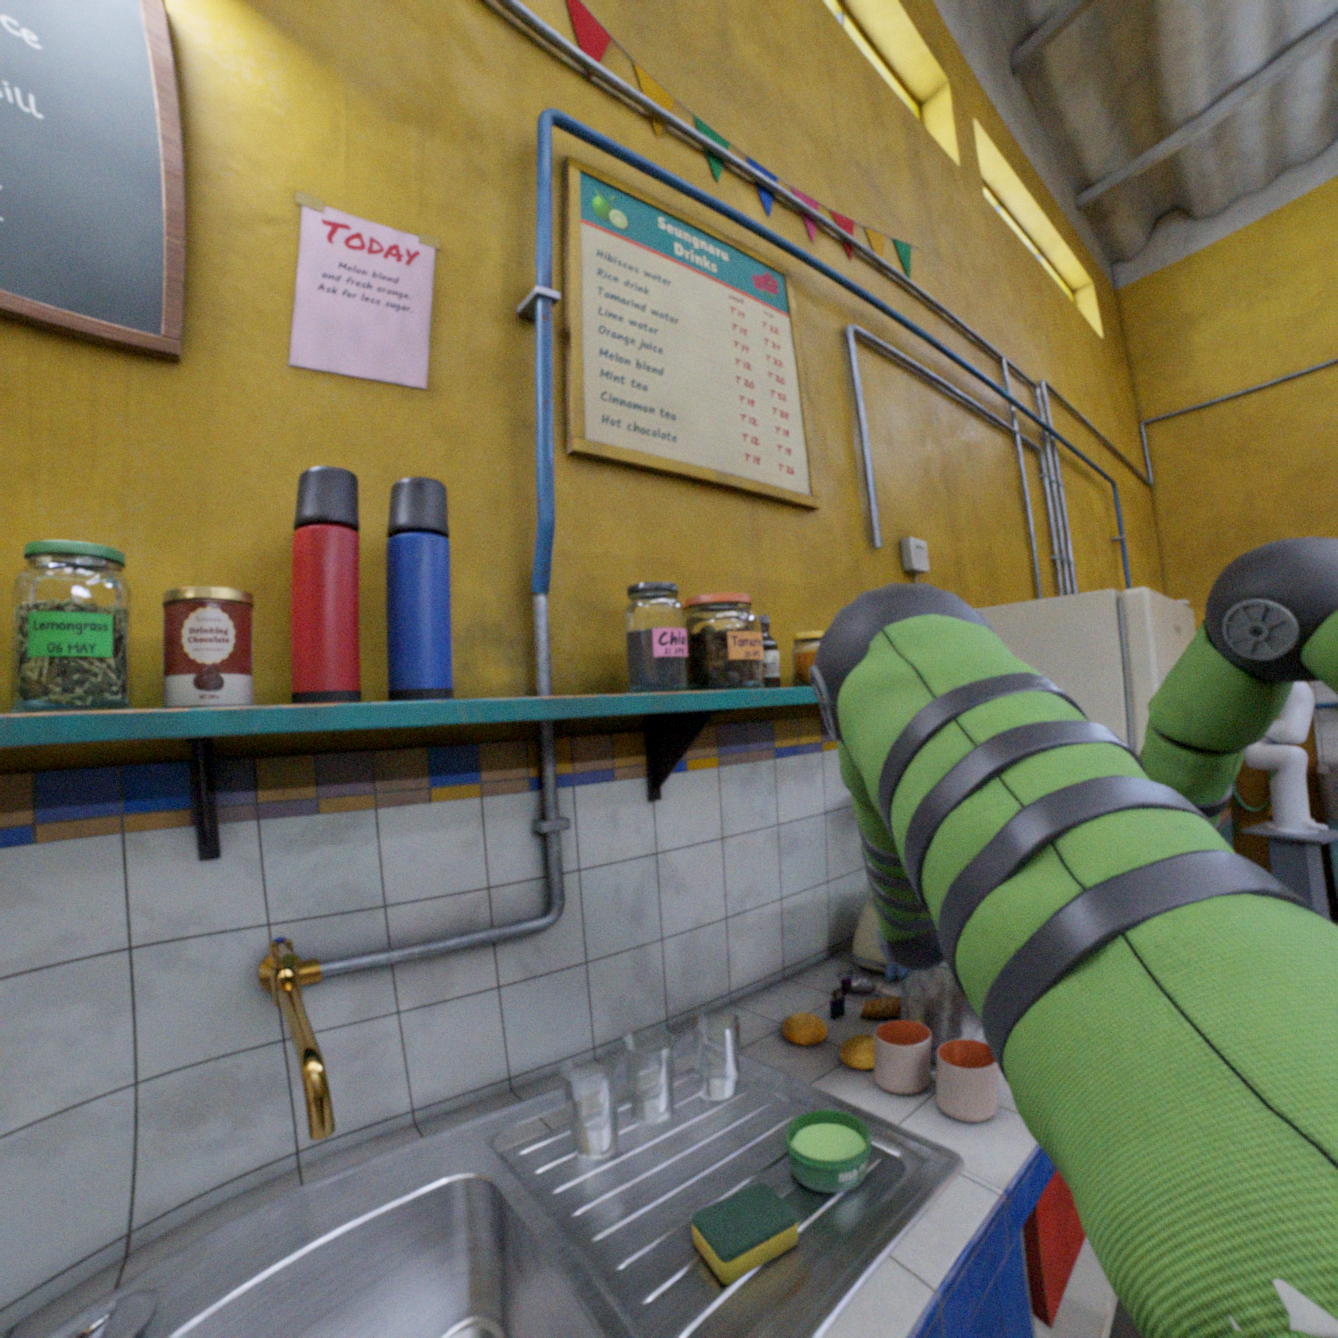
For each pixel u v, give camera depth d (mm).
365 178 824
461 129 927
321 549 634
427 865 825
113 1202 577
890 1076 789
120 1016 587
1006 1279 581
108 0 654
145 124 656
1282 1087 105
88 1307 540
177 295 657
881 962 1181
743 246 1323
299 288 761
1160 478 3967
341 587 646
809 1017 984
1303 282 3388
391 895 790
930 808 219
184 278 667
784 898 1246
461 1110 804
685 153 1267
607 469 1072
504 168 975
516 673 944
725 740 1175
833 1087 826
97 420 619
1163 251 3870
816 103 1650
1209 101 3127
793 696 963
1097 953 142
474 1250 654
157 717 470
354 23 828
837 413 1514
